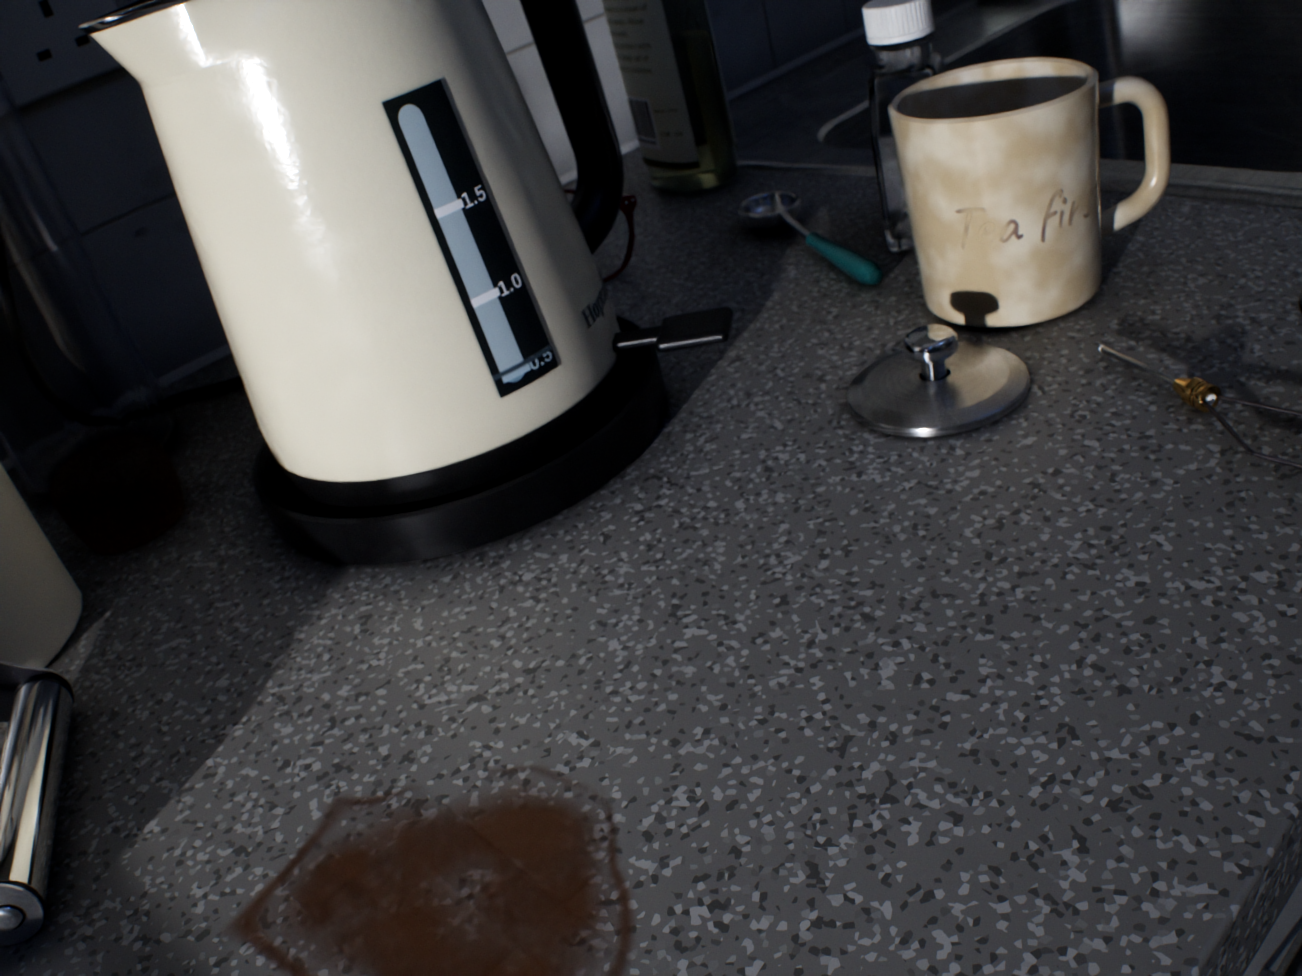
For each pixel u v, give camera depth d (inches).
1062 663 11.62
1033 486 14.33
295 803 12.77
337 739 13.56
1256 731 10.21
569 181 32.13
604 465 16.84
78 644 17.02
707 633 13.48
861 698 11.93
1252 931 9.38
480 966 10.24
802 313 20.56
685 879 10.52
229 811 12.93
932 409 16.00
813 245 22.49
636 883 10.63
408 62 14.31
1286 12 31.97
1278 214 19.17
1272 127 33.98
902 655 12.33
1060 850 9.74
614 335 17.88
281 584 17.01
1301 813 9.47
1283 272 17.38
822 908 9.88
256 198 14.58
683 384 19.32
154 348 25.71
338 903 11.34
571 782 11.96
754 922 9.94
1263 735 10.14
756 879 10.32
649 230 26.75
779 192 24.93
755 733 11.89
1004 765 10.70
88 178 23.86
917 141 16.93
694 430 17.83
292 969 10.72
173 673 15.68
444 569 16.19
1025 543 13.41
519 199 15.77
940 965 9.11
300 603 16.41
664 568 14.83
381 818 12.23
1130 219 18.46
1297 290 16.80
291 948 10.97
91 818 13.42
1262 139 34.40
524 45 30.26
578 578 15.14
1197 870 9.17
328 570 17.01
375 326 15.21
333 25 13.76
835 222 24.07
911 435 15.96
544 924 10.46
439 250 15.06
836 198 25.34
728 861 10.58
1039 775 10.49
